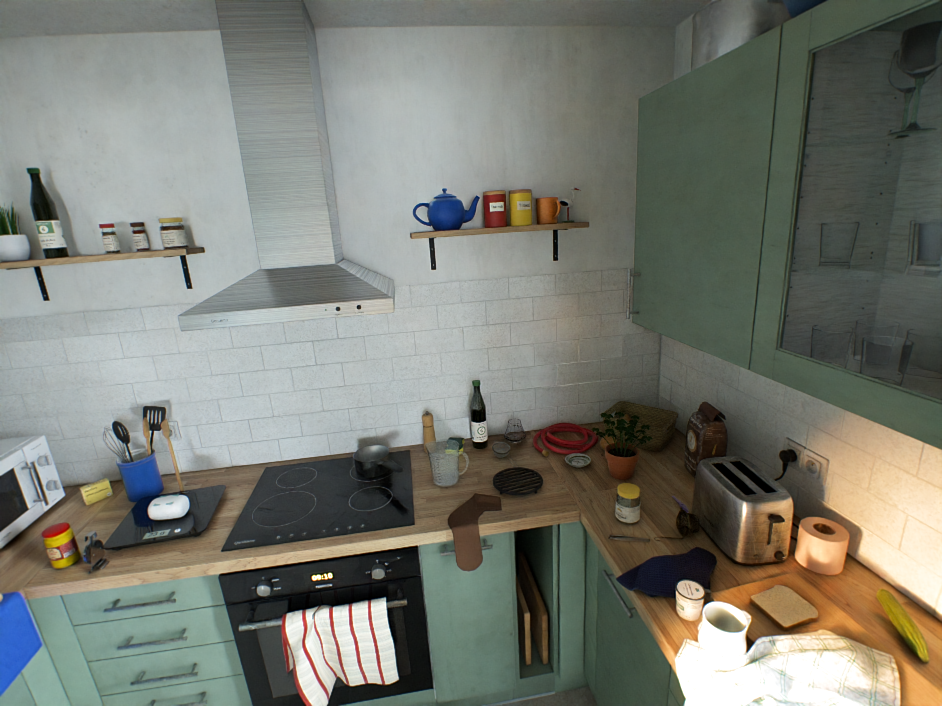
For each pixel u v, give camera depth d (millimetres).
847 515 1227
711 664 919
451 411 2012
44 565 1385
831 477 1267
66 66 1496
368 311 1371
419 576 1479
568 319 1983
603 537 1371
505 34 1670
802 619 1010
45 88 1503
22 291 1648
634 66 1764
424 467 1836
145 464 1695
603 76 1757
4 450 1563
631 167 1863
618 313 2010
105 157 1581
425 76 1667
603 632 1513
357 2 1417
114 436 1824
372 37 1610
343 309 1359
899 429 756
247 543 1432
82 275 1665
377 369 1915
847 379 842
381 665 1459
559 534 1573
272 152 1428
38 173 1503
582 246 1917
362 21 1552
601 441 1871
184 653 1471
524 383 2029
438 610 1574
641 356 2081
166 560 1382
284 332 1820
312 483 1756
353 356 1885
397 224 1786
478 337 1944
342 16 1504
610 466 1672
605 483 1648
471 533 1459
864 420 1156
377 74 1642
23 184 1563
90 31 1464
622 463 1626
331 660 1458
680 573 1166
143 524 1519
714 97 1112
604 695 1558
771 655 941
